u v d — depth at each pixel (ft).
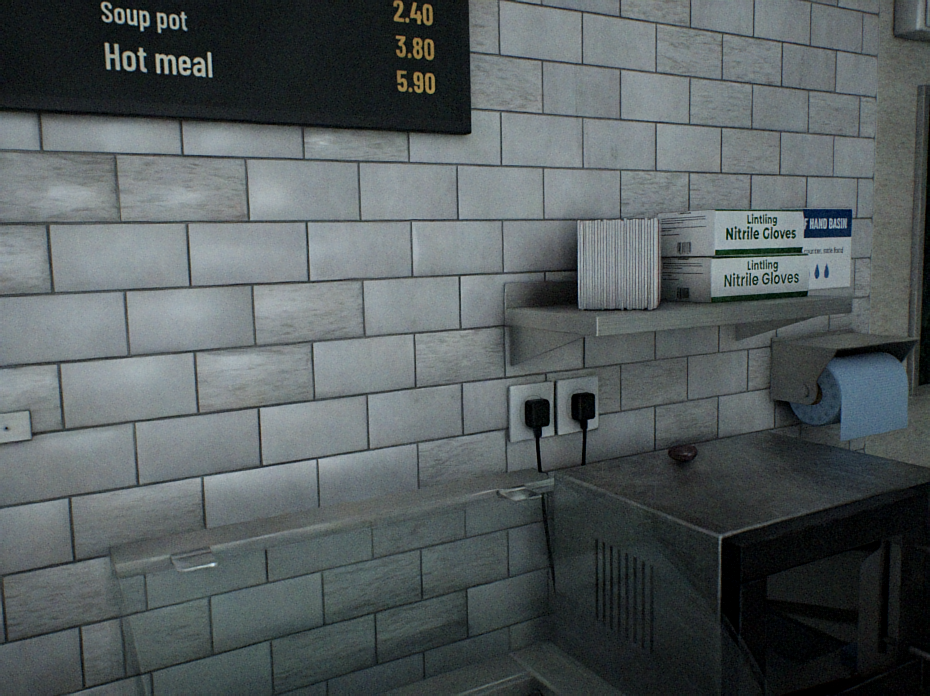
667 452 4.245
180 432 3.283
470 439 3.973
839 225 5.177
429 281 3.785
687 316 3.608
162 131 3.148
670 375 4.585
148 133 3.124
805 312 3.997
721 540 3.024
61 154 2.992
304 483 3.564
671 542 3.252
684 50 4.423
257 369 3.416
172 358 3.246
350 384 3.630
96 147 3.043
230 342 3.355
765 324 4.619
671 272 4.150
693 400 4.713
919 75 5.523
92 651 3.193
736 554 2.952
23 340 2.977
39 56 2.868
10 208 2.920
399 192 3.663
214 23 3.149
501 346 4.015
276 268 3.417
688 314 3.610
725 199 4.673
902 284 5.637
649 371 4.505
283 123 3.324
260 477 3.463
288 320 3.465
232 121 3.232
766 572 3.008
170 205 3.186
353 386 3.638
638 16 4.253
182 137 3.200
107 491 3.182
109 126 3.054
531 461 4.161
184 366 3.268
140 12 3.016
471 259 3.880
